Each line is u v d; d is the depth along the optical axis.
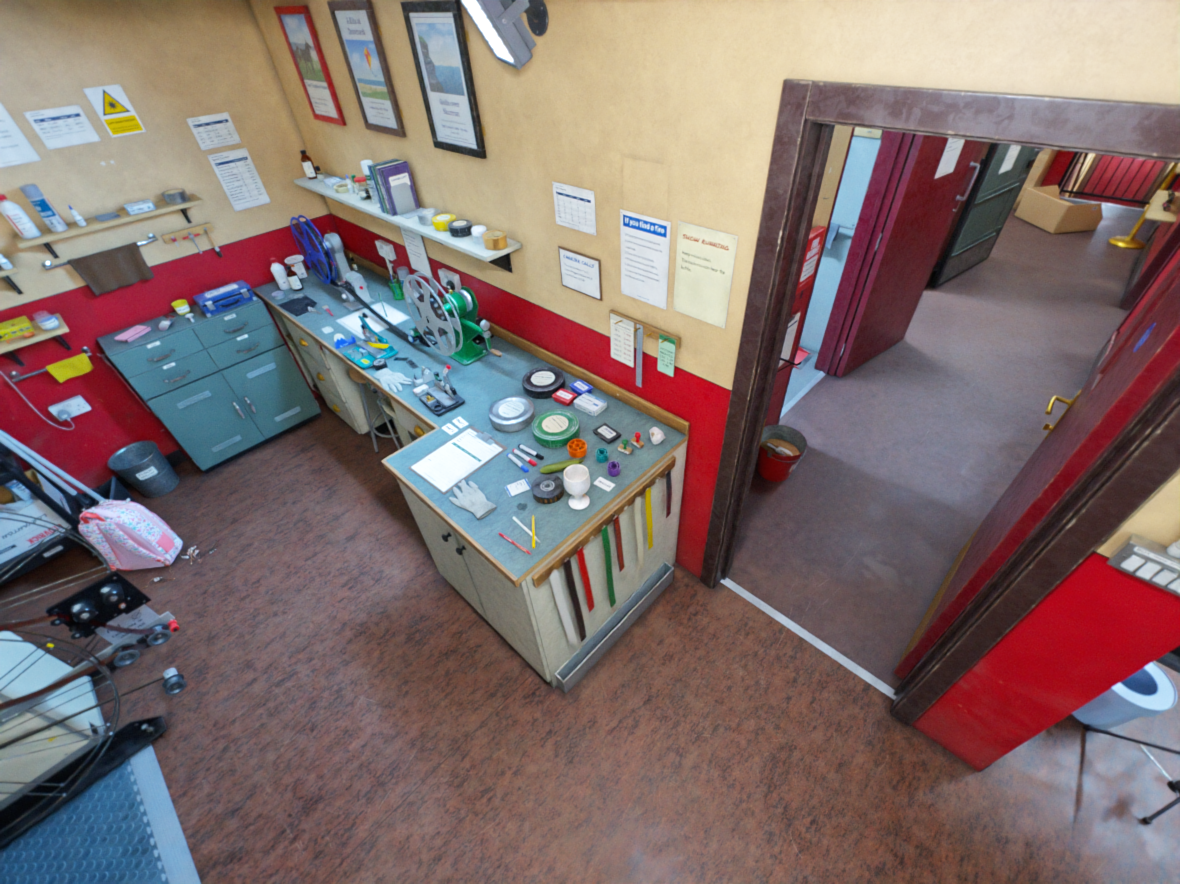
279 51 2.733
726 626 2.399
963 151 3.061
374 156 2.623
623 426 2.109
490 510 1.797
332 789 1.980
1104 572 1.251
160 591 2.682
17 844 1.889
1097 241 5.347
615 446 2.021
